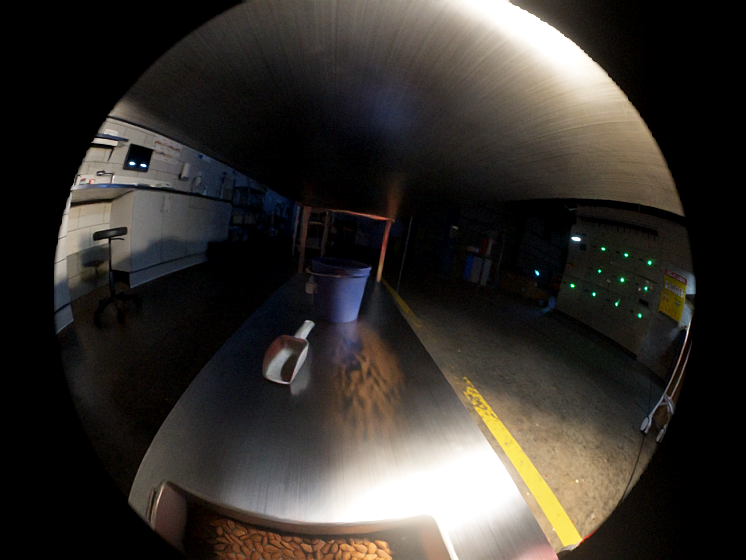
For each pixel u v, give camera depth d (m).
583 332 2.146
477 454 0.294
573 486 0.191
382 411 0.408
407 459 0.289
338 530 0.119
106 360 0.245
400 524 0.138
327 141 0.303
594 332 2.164
